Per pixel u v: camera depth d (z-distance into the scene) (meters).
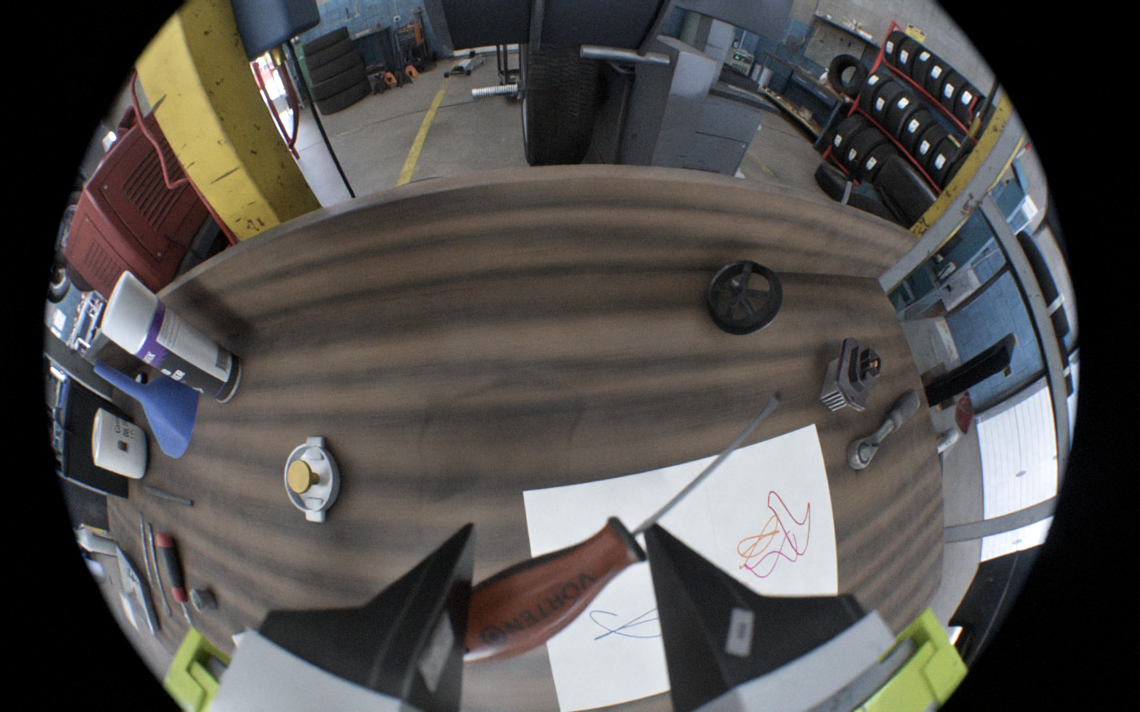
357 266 0.231
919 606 0.126
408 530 0.204
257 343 0.260
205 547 0.149
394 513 0.208
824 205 0.219
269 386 0.241
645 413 0.252
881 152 1.573
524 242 0.249
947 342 0.663
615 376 0.264
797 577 0.188
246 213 0.240
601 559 0.073
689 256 0.291
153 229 0.223
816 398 0.262
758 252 0.290
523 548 0.205
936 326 0.691
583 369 0.266
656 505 0.221
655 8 0.296
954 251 0.675
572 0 0.289
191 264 0.364
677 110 0.551
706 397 0.259
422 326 0.276
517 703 0.144
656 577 0.070
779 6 0.338
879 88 1.145
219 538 0.161
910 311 1.080
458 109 2.180
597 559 0.073
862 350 0.225
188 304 0.181
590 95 0.658
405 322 0.277
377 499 0.211
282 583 0.162
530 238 0.245
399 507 0.211
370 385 0.250
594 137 1.066
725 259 0.299
